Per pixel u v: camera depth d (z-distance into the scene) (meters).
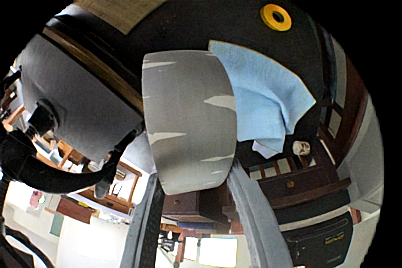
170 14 0.076
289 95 0.162
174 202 0.709
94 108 0.148
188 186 0.075
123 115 0.171
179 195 0.756
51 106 0.107
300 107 0.178
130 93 0.184
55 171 0.130
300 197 0.285
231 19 0.071
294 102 0.176
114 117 0.172
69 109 0.132
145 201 0.077
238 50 0.128
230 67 0.158
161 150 0.052
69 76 0.086
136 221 0.066
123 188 2.882
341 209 0.144
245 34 0.092
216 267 2.980
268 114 0.221
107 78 0.149
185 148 0.053
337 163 0.219
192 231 0.979
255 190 0.054
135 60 0.166
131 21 0.077
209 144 0.053
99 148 0.261
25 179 0.071
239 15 0.058
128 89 0.178
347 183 0.133
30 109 0.099
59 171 0.138
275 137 0.243
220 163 0.061
